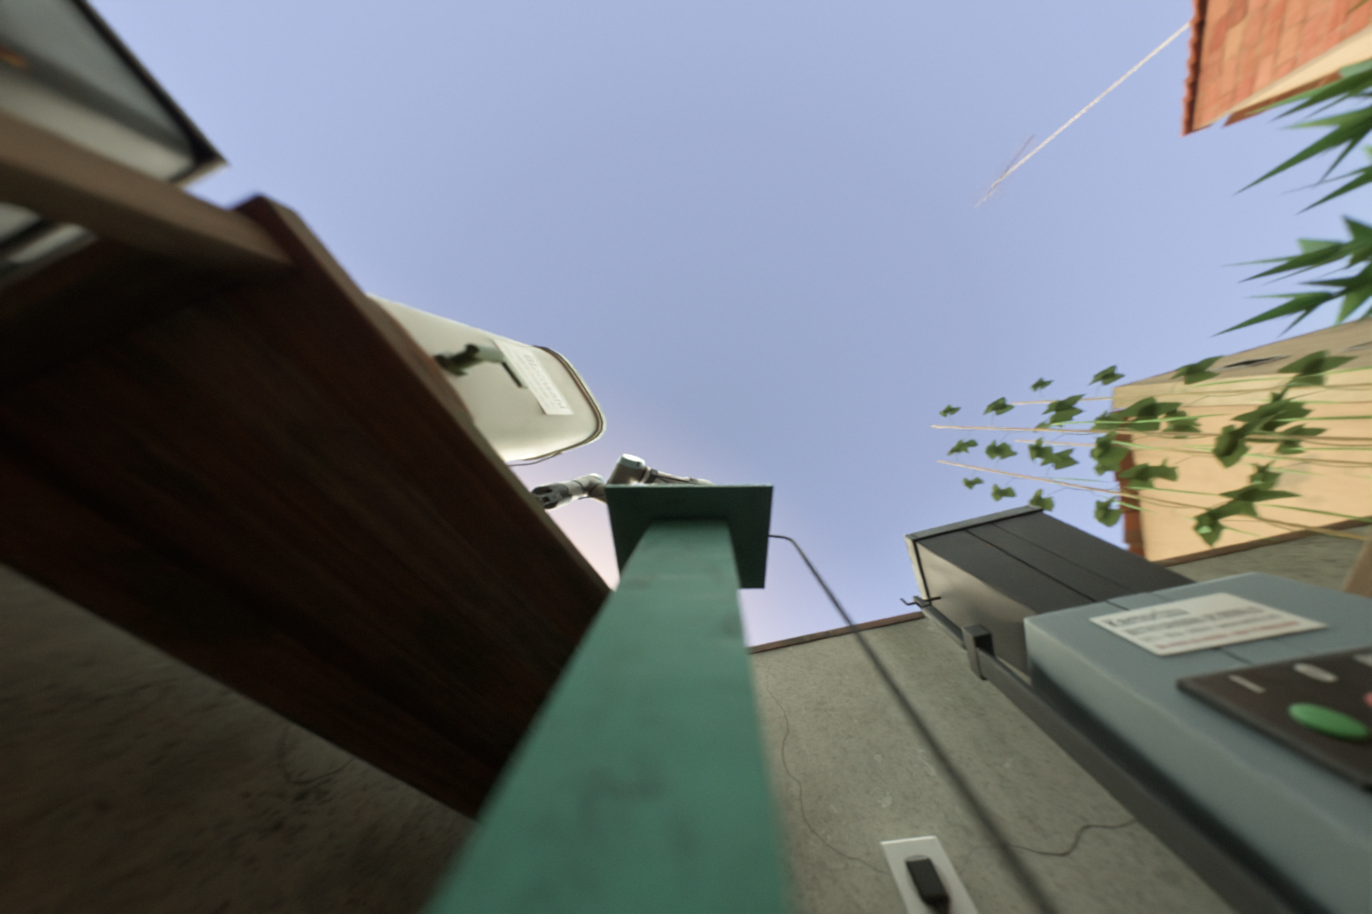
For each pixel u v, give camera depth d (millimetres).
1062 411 975
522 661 447
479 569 376
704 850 88
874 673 707
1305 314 440
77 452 312
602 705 132
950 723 570
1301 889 218
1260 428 592
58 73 233
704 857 86
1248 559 699
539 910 77
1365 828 182
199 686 387
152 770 340
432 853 504
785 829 499
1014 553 492
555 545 361
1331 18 2545
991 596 464
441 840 520
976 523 574
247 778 388
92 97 247
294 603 399
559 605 401
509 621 413
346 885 418
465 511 341
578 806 98
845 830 477
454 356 310
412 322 303
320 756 447
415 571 377
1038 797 449
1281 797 205
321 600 397
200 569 376
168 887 322
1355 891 189
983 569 483
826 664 768
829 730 621
